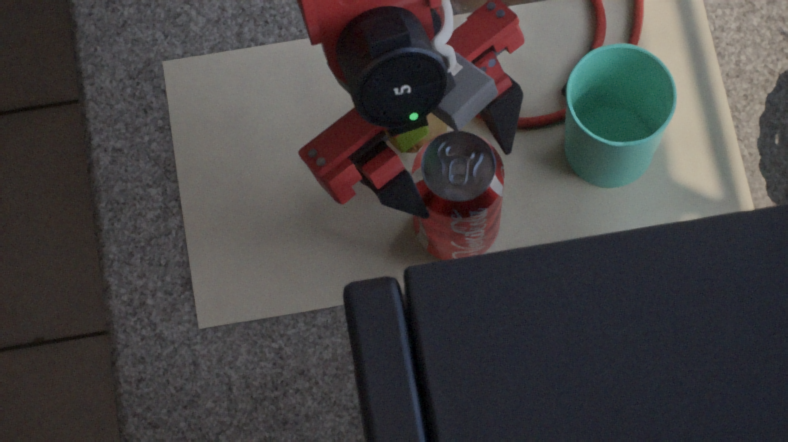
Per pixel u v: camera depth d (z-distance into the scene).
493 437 0.908
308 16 1.069
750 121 1.372
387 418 0.913
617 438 0.906
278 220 1.354
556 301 0.930
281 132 1.376
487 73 1.196
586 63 1.290
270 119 1.380
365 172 1.192
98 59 1.399
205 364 1.321
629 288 0.931
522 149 1.368
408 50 1.053
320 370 1.317
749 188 1.355
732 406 0.910
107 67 1.397
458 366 0.920
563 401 0.913
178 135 1.377
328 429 1.303
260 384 1.315
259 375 1.317
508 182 1.360
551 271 0.935
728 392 0.913
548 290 0.932
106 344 2.220
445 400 0.914
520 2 1.407
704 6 1.403
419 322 0.928
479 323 0.927
